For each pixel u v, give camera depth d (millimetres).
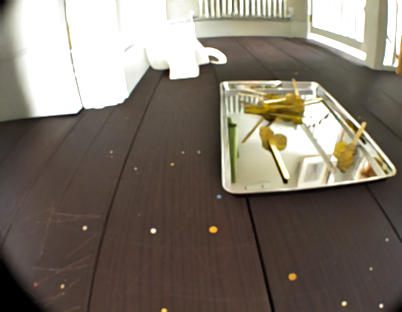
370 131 474
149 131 507
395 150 402
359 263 211
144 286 208
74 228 269
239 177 370
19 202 292
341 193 321
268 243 261
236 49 1275
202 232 281
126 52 697
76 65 571
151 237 272
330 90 702
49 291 169
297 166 385
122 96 660
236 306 189
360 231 253
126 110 611
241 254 250
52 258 215
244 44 1425
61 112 602
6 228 233
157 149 446
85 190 341
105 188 349
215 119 544
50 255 218
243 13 1662
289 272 221
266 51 1223
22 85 542
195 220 298
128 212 307
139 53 850
